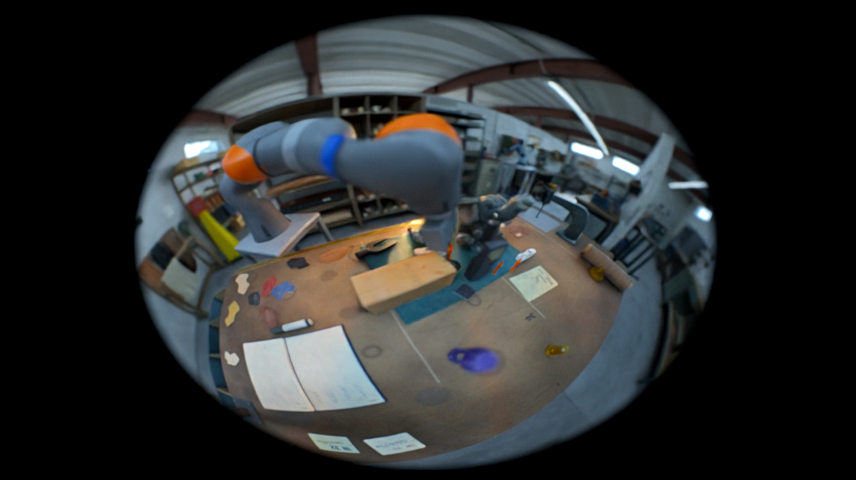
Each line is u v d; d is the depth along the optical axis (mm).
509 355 223
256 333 199
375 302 259
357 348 239
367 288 280
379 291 277
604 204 1039
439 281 323
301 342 217
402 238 538
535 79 647
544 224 660
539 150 2819
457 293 355
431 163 141
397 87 1681
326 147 134
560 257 469
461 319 309
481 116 1452
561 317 281
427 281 301
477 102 2524
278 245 494
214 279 940
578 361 160
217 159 864
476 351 144
